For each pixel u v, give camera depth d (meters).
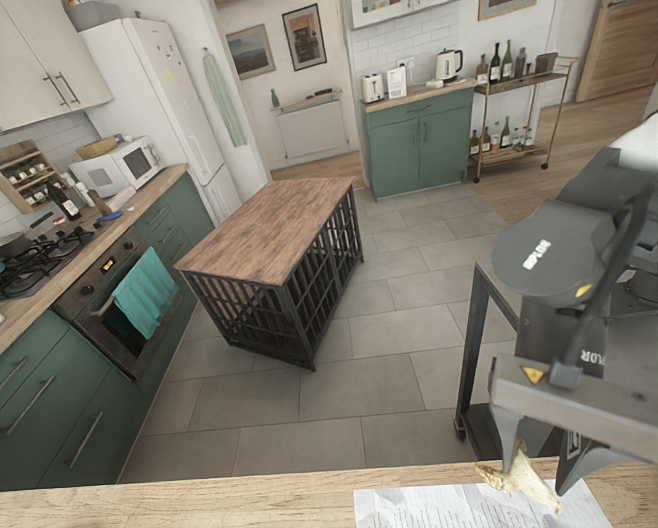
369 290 1.974
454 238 2.198
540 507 0.357
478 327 0.791
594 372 0.216
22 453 0.979
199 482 0.469
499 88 2.376
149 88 2.052
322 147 4.255
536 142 3.155
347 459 1.221
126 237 1.552
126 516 0.455
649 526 0.326
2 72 1.373
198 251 1.541
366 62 2.562
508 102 2.738
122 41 1.894
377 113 2.439
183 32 2.467
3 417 0.947
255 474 1.257
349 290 2.020
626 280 0.555
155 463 1.394
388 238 2.396
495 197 2.504
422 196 2.810
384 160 2.673
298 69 3.738
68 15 1.863
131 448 1.469
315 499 0.416
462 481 0.394
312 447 1.289
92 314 1.266
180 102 2.277
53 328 1.147
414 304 1.789
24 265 1.377
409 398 1.357
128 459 1.440
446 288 1.830
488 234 2.144
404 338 1.616
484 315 0.762
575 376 0.158
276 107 3.922
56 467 1.070
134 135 2.245
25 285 1.191
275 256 1.329
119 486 0.493
